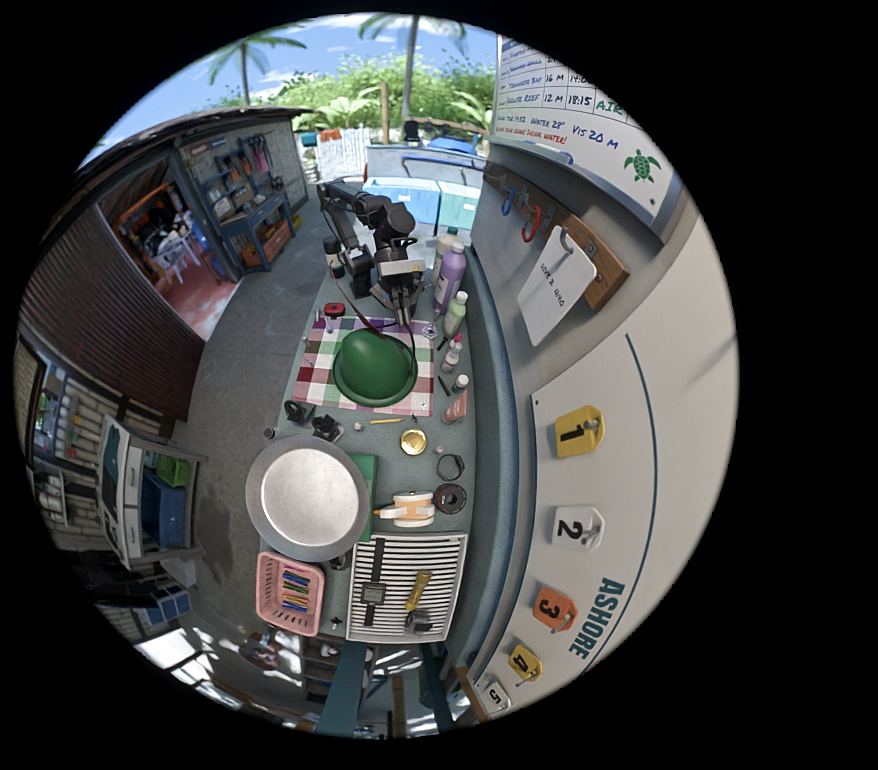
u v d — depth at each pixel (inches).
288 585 12.91
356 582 14.08
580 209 4.97
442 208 76.07
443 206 74.97
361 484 10.95
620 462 3.60
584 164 2.70
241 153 46.40
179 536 30.93
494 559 10.44
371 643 14.92
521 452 11.96
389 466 19.38
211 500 44.16
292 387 23.30
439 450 18.41
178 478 40.86
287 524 10.34
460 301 20.31
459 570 12.93
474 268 23.50
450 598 12.02
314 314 27.86
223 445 51.90
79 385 14.53
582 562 3.21
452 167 68.55
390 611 11.76
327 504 10.97
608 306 5.10
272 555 12.87
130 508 17.45
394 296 17.05
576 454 5.82
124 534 11.95
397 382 21.57
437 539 15.28
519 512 10.15
